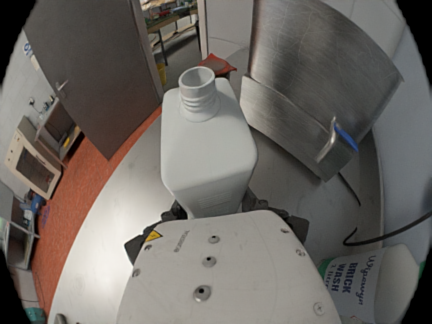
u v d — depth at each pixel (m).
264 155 0.296
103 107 1.046
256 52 0.185
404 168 0.079
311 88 0.160
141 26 0.937
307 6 0.086
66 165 1.429
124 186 0.275
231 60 0.485
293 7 0.099
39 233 0.822
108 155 1.362
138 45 1.015
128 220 0.243
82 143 1.595
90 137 1.042
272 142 0.310
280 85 0.197
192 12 1.902
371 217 0.156
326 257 0.192
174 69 2.155
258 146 0.306
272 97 0.224
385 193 0.135
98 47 0.681
